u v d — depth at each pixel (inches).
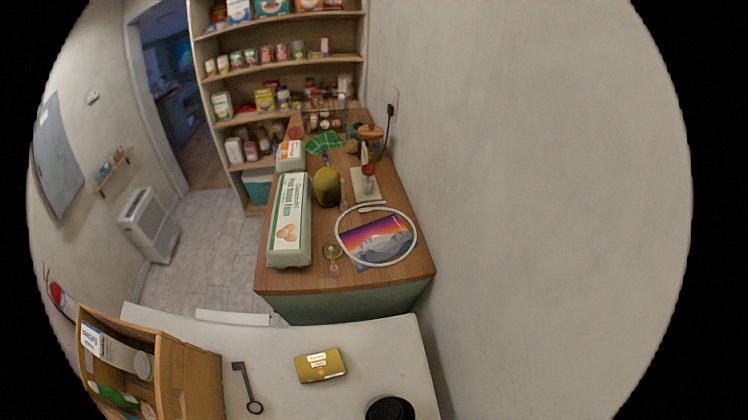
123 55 27.74
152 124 51.66
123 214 36.39
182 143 109.62
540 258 7.52
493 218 11.30
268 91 45.51
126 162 41.64
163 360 6.73
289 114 48.38
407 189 26.80
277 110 50.35
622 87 2.31
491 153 11.00
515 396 6.60
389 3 22.60
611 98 3.00
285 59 40.67
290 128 34.21
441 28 13.02
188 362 9.05
